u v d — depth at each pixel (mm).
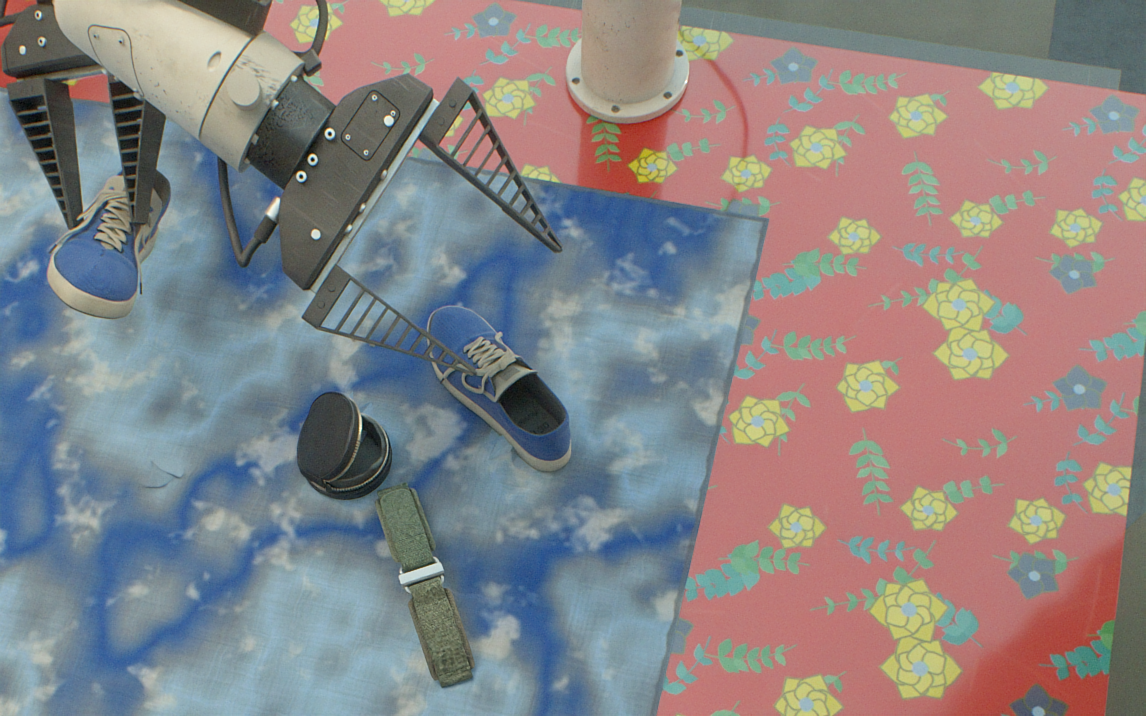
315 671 982
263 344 1082
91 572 1022
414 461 1037
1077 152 1098
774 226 1092
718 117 1133
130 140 889
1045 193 1086
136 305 1103
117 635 1002
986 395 1027
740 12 2120
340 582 1004
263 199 1132
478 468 1029
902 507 999
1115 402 1018
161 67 649
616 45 1068
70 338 1096
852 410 1030
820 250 1081
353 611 996
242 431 1056
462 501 1022
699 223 1096
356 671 980
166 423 1063
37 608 1014
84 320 1101
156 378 1078
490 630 984
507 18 1184
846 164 1108
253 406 1063
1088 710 937
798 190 1102
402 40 1183
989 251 1071
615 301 1075
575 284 1083
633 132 1133
